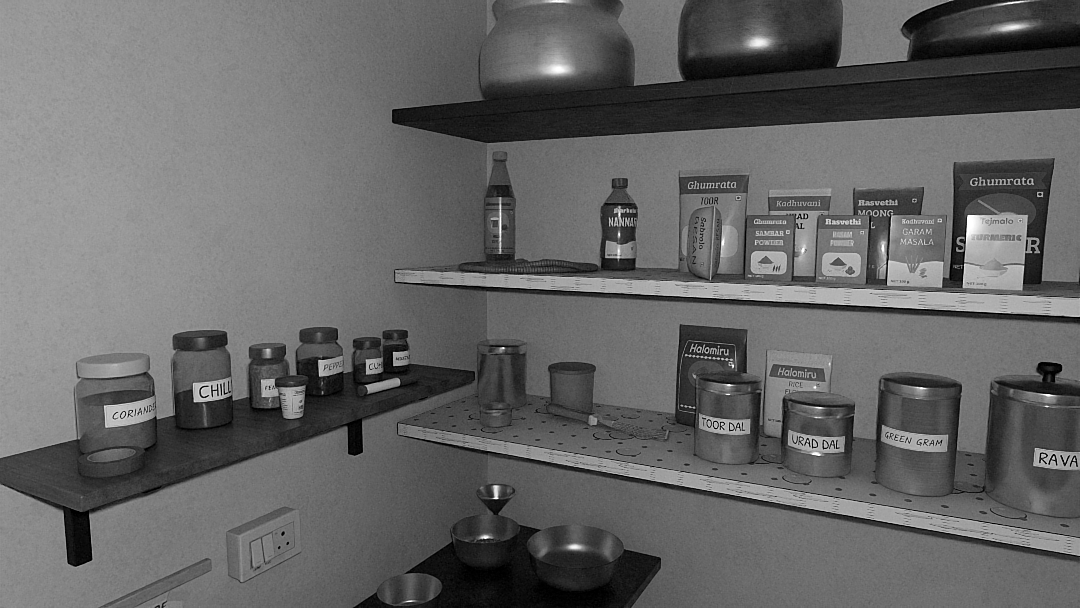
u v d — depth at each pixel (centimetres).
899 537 142.4
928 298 102.7
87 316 94.2
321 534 135.6
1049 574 130.4
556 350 176.2
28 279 87.5
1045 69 93.6
